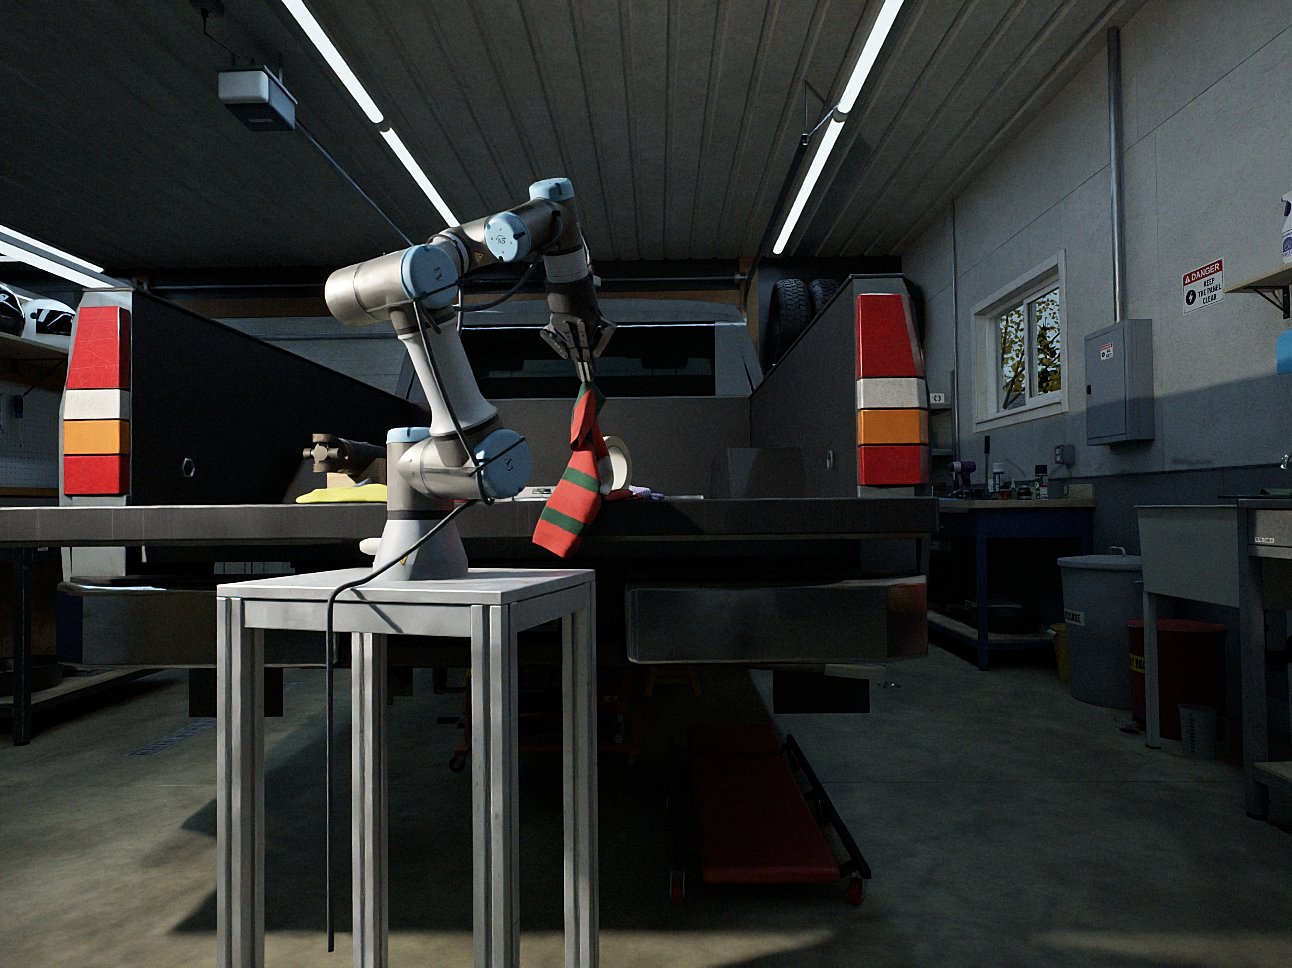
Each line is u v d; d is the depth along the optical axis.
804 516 1.233
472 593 0.898
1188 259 3.358
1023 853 1.973
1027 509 4.128
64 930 1.661
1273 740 2.874
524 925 1.660
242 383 2.282
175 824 2.217
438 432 0.972
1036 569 4.743
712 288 7.309
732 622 1.651
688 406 3.765
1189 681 2.871
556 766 2.676
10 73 4.101
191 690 2.236
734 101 4.469
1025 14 3.701
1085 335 3.959
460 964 1.521
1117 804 2.285
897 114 4.674
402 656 1.664
